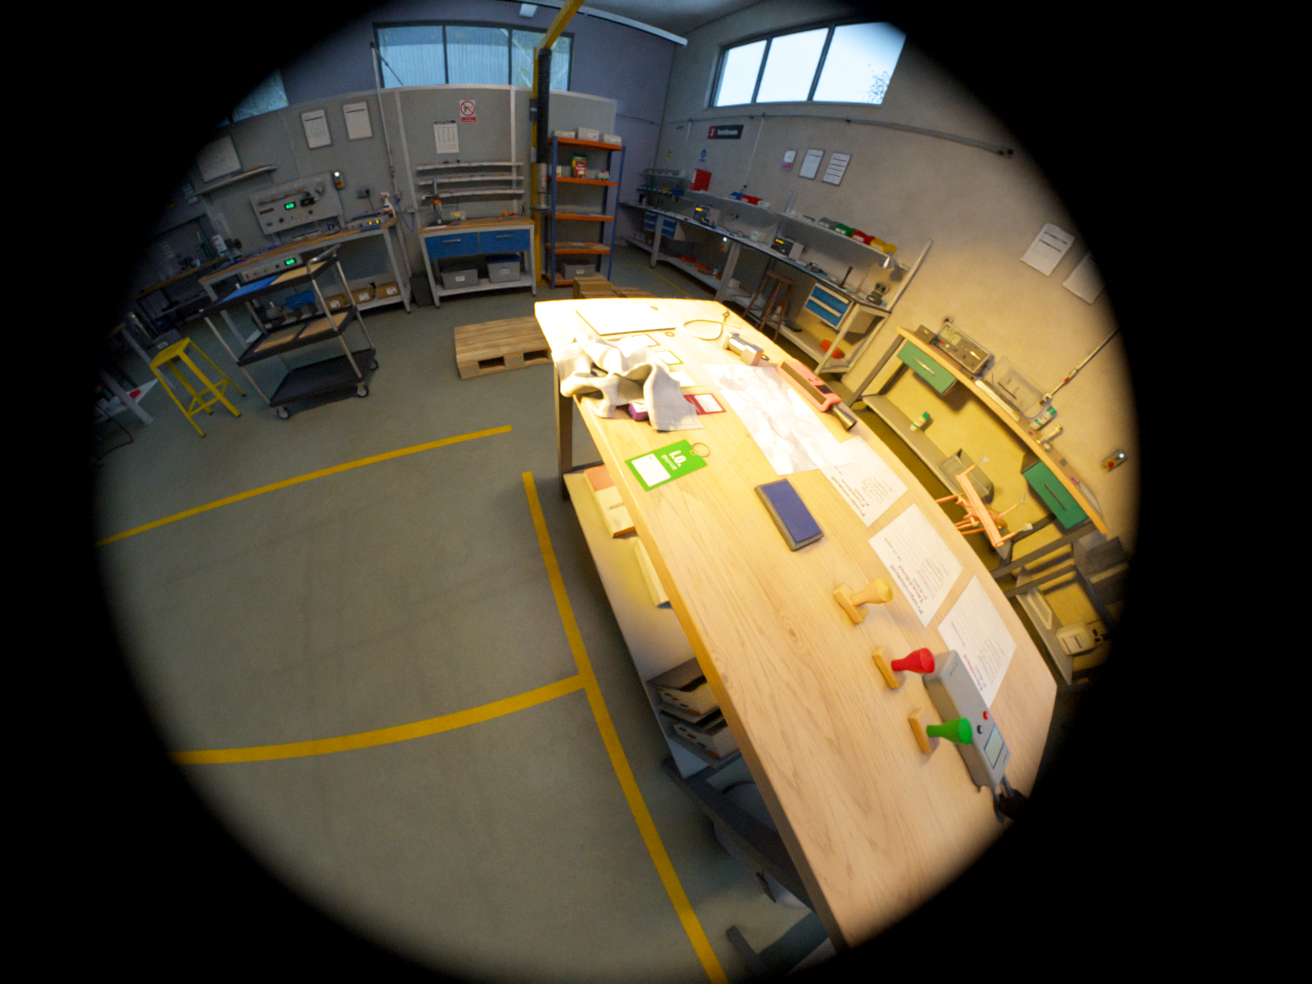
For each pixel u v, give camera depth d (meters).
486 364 1.989
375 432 1.475
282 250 1.452
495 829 0.576
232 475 1.123
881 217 1.707
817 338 2.805
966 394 1.583
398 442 1.452
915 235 1.526
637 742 0.802
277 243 1.634
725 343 0.621
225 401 1.276
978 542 1.536
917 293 1.709
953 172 1.039
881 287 1.953
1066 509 0.773
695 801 0.516
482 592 1.056
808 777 0.174
